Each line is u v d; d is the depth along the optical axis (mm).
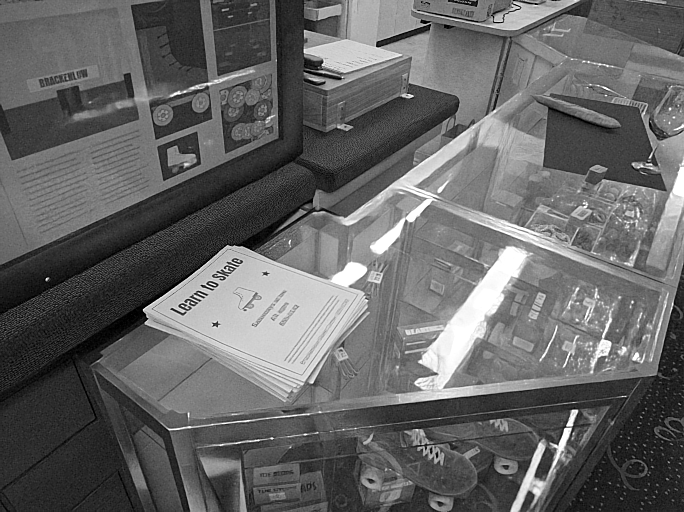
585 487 1645
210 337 735
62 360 921
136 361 817
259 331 752
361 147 1185
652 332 865
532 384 749
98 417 1056
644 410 1909
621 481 1670
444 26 2775
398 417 729
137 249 832
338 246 1114
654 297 970
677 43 3012
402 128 1298
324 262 1184
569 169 1352
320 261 1191
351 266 1183
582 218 1104
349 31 5205
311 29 4896
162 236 866
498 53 2945
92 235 772
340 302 817
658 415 1895
